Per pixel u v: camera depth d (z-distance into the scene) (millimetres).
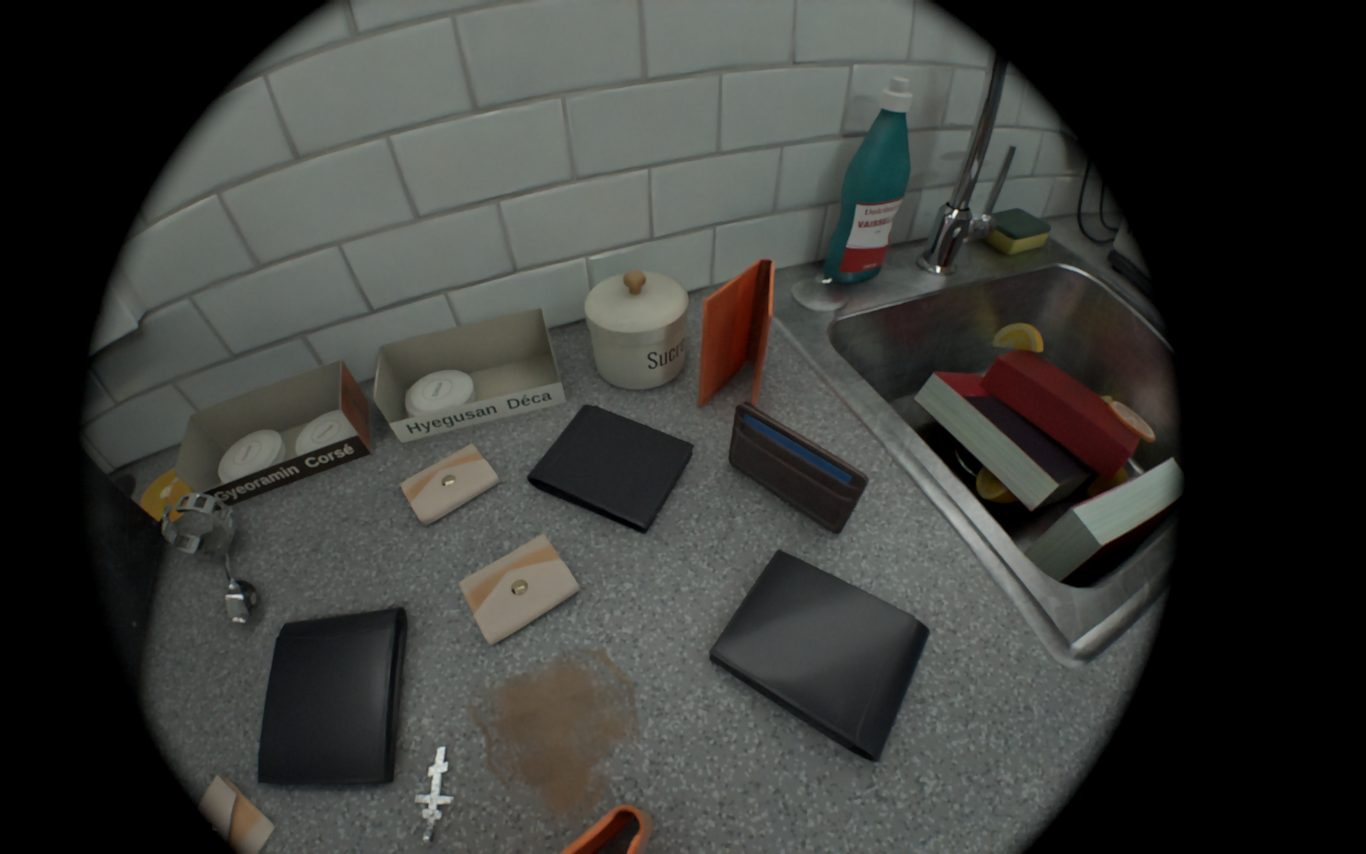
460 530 391
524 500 406
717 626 327
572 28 347
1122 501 395
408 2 294
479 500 409
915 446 408
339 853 249
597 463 400
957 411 561
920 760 263
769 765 271
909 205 586
